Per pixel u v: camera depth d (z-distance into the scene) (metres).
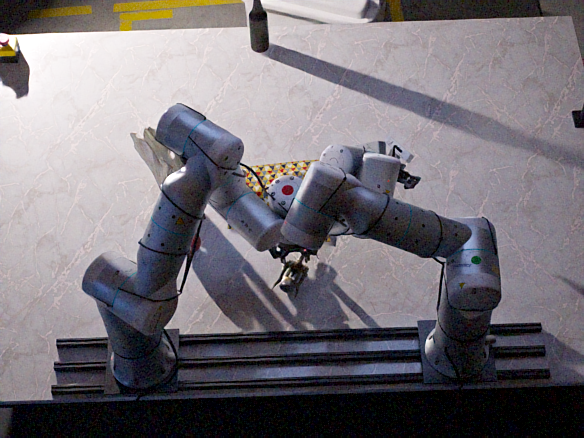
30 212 3.119
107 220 3.097
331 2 4.135
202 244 3.043
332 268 2.988
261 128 3.278
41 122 3.311
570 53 3.425
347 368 2.812
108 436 3.265
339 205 2.374
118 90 3.379
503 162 3.184
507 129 3.255
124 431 3.273
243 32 3.510
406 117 3.290
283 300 2.933
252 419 3.286
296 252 3.021
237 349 2.851
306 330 2.856
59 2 4.665
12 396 2.788
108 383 2.774
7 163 3.223
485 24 3.506
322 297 2.936
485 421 3.265
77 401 2.793
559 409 3.282
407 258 3.001
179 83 3.390
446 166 3.180
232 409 3.306
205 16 4.597
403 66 3.410
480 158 3.195
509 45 3.451
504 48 3.444
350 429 3.260
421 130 3.260
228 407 3.310
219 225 3.078
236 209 2.678
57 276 2.993
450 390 2.822
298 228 2.375
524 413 3.277
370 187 2.715
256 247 2.666
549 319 2.881
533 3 4.598
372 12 4.161
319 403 3.311
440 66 3.406
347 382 2.771
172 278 2.431
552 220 3.063
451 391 2.824
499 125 3.264
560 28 3.488
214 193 2.582
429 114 3.295
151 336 2.629
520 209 3.087
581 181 3.138
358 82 3.376
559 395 3.309
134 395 2.782
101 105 3.345
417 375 2.775
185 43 3.487
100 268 2.470
